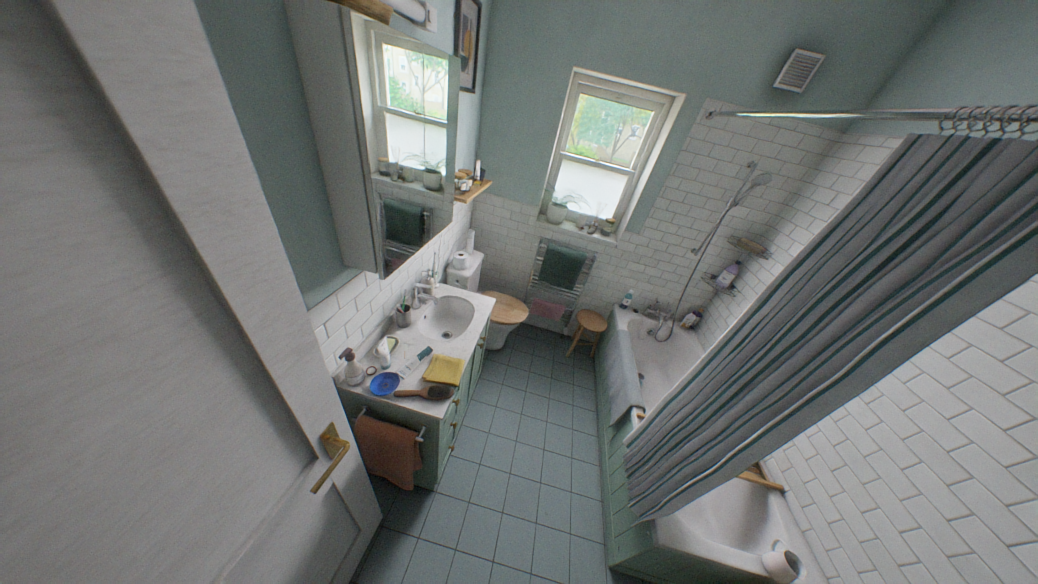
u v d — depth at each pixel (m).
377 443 1.057
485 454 1.718
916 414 0.987
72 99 0.239
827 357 0.623
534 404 2.073
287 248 0.698
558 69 1.612
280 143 0.612
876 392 1.108
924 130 1.188
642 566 1.289
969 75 1.095
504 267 2.465
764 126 1.579
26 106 0.220
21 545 0.283
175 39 0.276
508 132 1.849
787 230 1.723
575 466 1.771
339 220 0.818
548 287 2.498
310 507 0.742
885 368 0.554
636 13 1.424
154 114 0.277
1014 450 0.785
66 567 0.320
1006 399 0.820
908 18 1.269
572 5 1.451
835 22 1.317
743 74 1.477
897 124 1.294
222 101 0.325
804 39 1.366
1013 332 0.839
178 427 0.391
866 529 1.031
